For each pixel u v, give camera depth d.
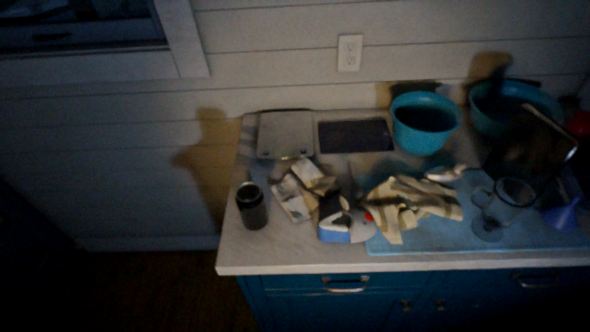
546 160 0.668
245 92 1.023
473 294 0.902
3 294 1.300
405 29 0.872
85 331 1.498
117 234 1.677
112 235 1.685
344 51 0.912
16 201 1.374
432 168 0.869
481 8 0.830
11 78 0.959
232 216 0.795
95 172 1.309
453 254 0.695
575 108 1.012
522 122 0.696
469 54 0.926
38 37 0.922
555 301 0.948
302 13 0.840
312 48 0.915
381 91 1.021
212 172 1.311
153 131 1.144
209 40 0.894
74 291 1.636
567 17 0.846
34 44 0.946
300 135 0.963
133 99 1.042
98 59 0.914
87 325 1.516
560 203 0.766
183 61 0.920
